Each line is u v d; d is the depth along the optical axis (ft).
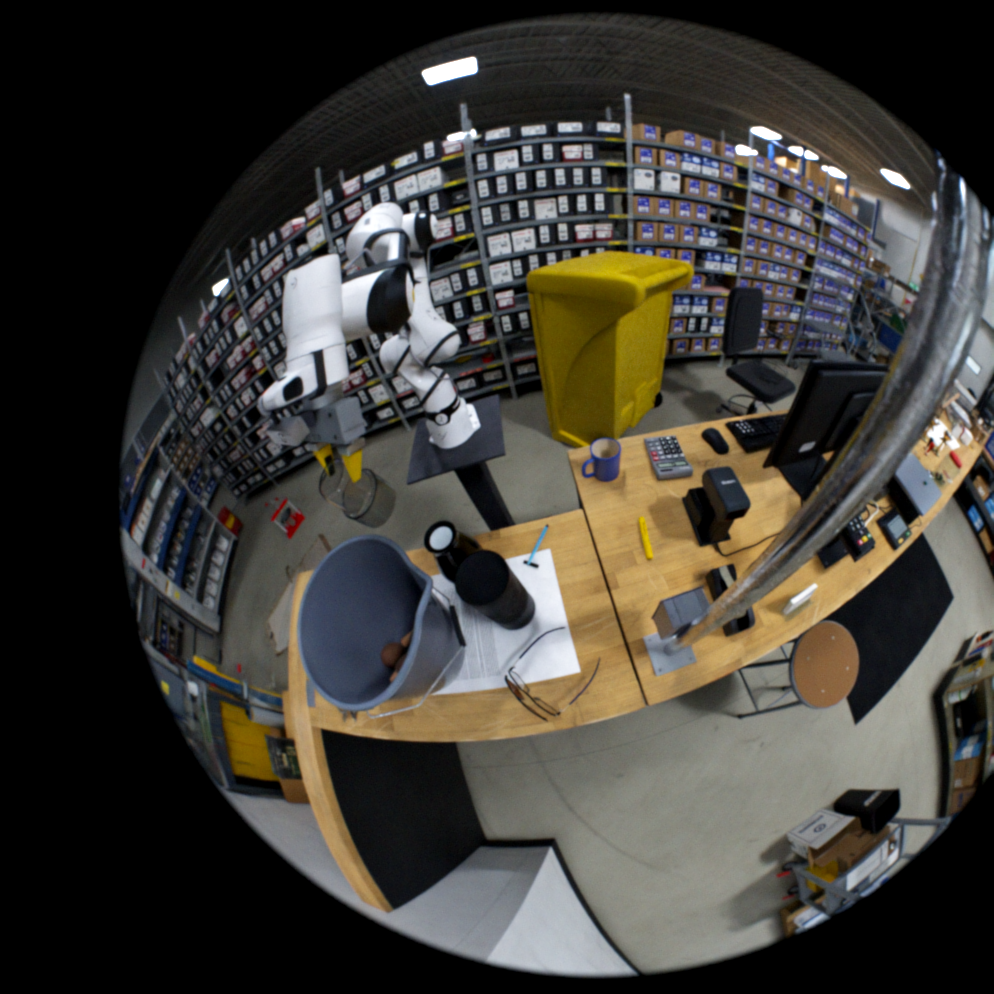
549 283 4.205
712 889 1.342
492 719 1.534
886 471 0.285
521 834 2.461
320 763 0.974
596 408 6.069
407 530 6.102
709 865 1.821
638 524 2.431
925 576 4.448
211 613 3.037
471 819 2.411
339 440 0.875
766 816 2.321
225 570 4.634
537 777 3.220
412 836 1.228
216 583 3.970
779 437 2.001
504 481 6.873
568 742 3.630
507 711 1.576
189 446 4.876
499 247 5.243
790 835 1.784
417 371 2.266
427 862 1.001
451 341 2.098
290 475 7.670
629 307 3.923
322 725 1.214
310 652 0.976
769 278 7.187
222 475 5.212
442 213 4.005
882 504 2.401
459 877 1.029
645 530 2.337
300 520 6.216
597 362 5.154
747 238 6.053
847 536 1.831
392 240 0.939
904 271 9.797
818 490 0.425
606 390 5.548
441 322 2.025
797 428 1.852
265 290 2.749
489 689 1.664
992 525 3.654
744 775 2.980
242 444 5.218
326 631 1.203
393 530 6.105
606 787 3.120
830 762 2.673
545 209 4.795
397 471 7.285
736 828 2.297
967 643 2.635
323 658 1.051
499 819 2.624
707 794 2.870
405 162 2.462
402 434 8.291
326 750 1.157
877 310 9.670
